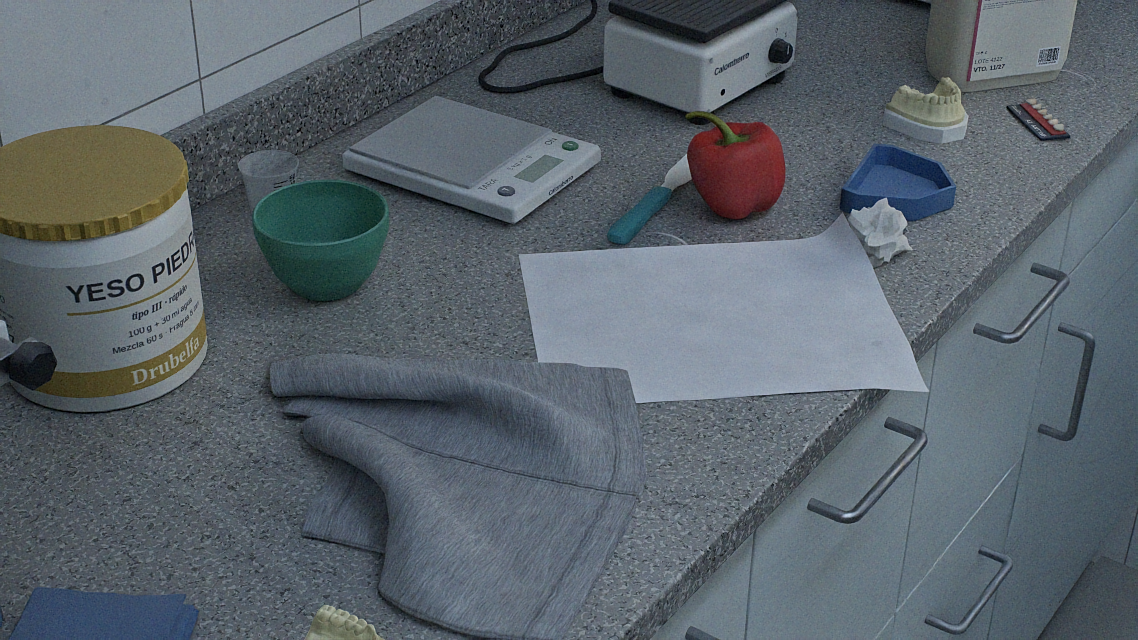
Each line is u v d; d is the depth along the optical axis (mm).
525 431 1130
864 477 1342
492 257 1356
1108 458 2133
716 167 1371
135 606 983
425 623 996
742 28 1557
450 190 1411
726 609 1182
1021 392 1664
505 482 1102
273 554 1047
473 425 1154
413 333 1260
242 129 1432
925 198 1404
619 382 1199
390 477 1046
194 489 1101
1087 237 1680
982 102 1609
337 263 1252
